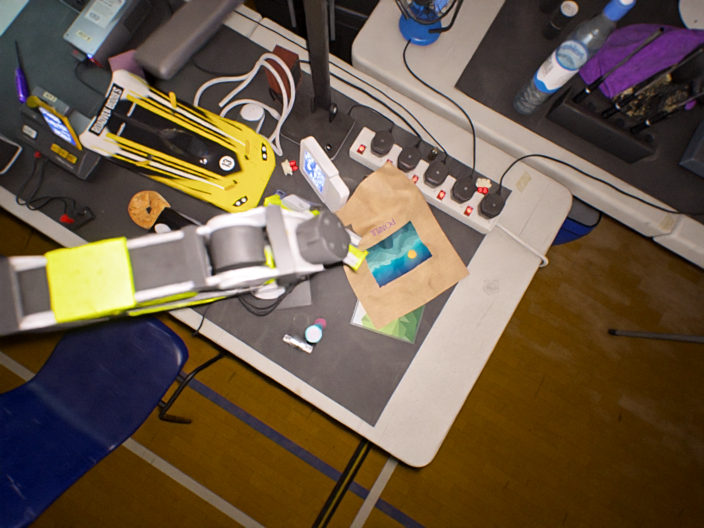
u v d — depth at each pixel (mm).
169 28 221
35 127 541
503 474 1235
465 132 599
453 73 611
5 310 232
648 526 1216
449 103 605
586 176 590
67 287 239
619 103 515
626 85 553
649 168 588
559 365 1277
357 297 564
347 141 594
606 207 609
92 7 576
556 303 1302
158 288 248
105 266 243
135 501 1228
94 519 1222
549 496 1227
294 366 553
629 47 551
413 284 554
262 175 518
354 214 551
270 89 560
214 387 1270
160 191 585
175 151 482
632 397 1264
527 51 612
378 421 547
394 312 554
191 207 582
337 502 1219
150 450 1247
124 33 596
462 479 1234
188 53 224
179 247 253
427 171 532
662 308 1299
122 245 246
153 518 1222
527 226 581
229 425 1256
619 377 1272
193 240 250
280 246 250
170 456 1244
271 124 597
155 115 491
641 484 1231
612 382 1270
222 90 605
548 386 1269
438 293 562
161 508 1225
